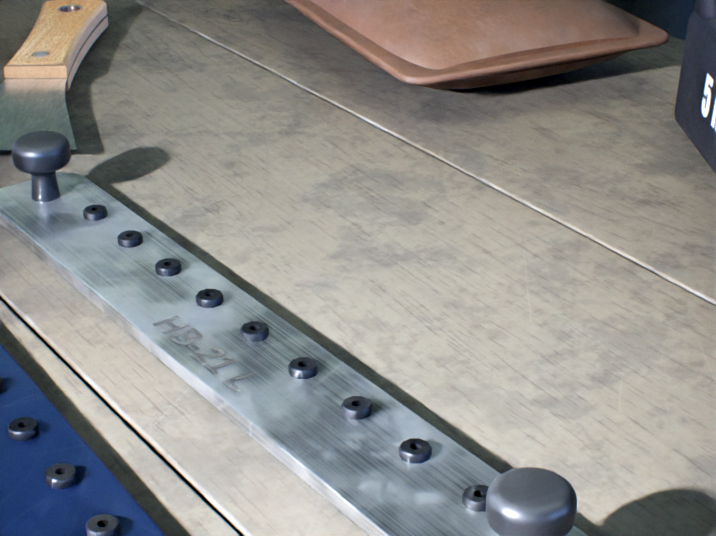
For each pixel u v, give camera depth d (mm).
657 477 449
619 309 542
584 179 646
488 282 561
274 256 582
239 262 578
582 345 519
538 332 528
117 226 592
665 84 750
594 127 699
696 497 439
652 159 665
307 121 707
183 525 429
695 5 665
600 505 437
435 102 728
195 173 654
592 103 726
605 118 709
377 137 689
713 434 469
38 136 609
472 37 704
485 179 646
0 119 689
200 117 713
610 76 760
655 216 612
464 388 495
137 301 537
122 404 488
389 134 692
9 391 483
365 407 468
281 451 454
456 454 450
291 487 446
